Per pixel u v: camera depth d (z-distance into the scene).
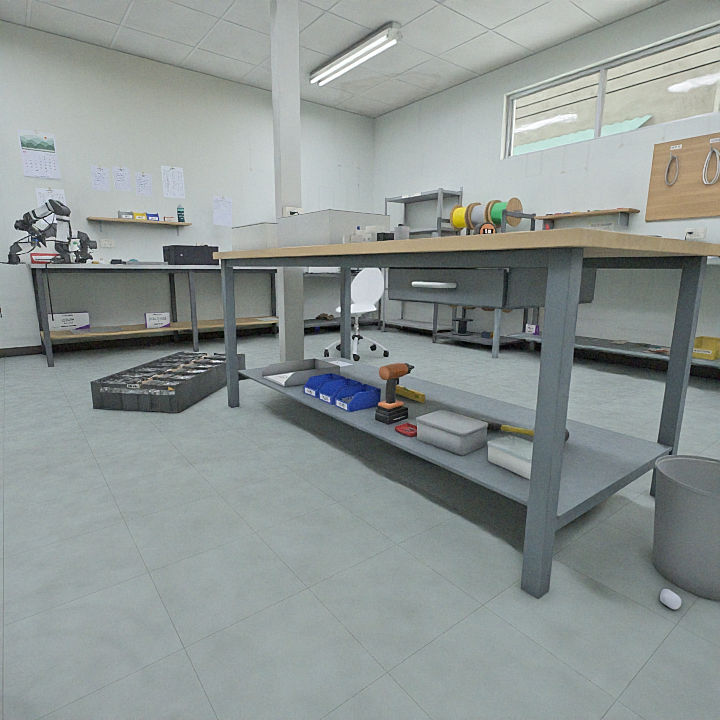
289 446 2.011
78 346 4.272
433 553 1.261
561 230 0.907
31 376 3.262
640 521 1.428
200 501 1.533
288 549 1.275
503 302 1.106
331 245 1.545
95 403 2.509
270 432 2.181
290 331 2.855
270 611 1.044
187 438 2.098
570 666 0.904
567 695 0.843
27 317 4.004
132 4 3.360
